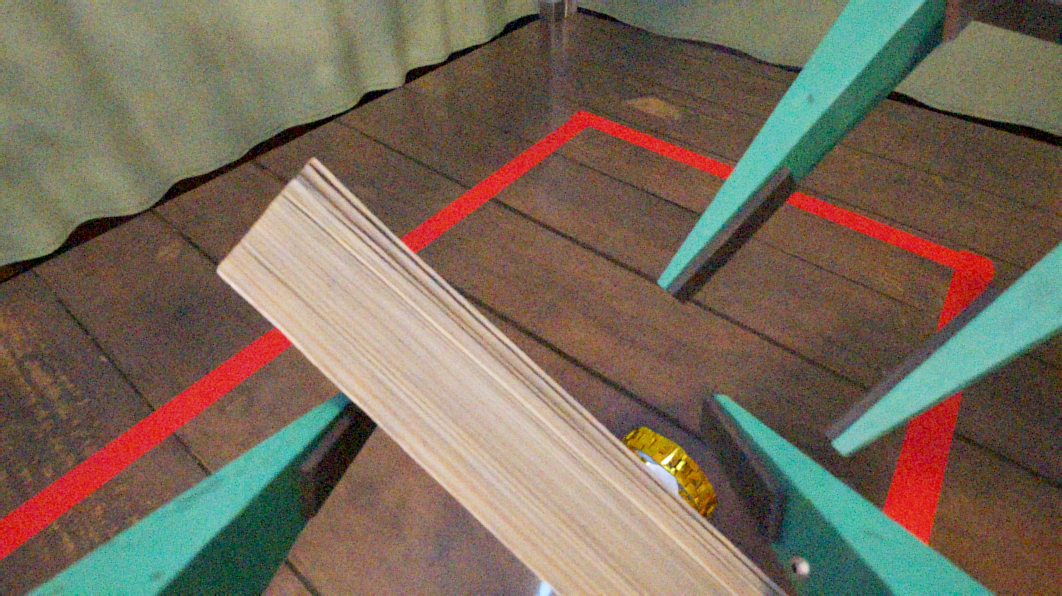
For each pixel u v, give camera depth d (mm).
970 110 746
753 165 95
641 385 439
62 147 522
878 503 372
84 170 544
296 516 71
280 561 67
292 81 686
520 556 73
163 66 558
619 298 506
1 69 462
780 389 436
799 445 402
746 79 827
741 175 96
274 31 639
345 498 373
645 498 74
